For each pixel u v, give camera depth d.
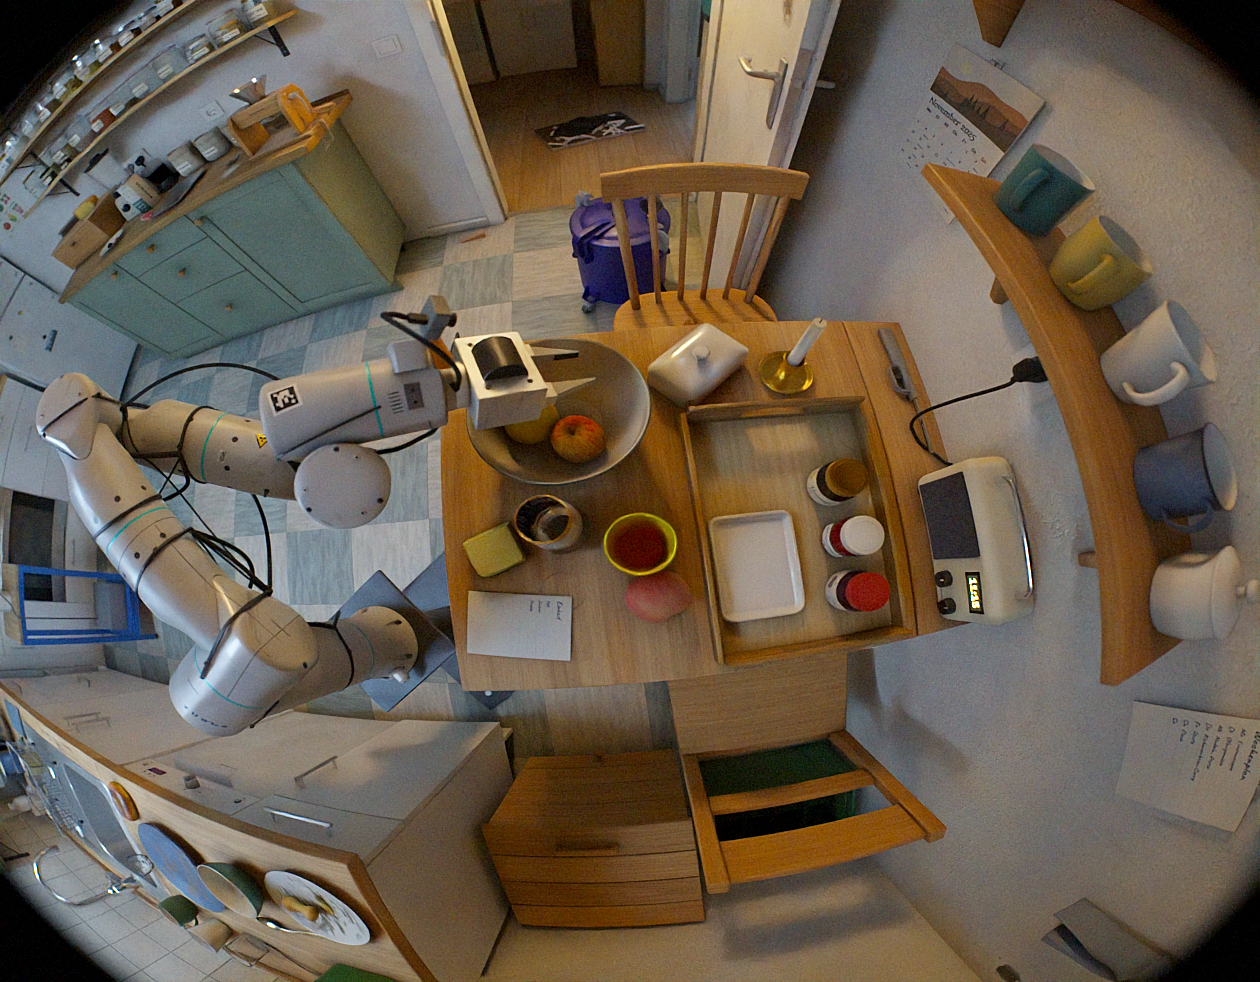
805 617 0.601
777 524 0.624
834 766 1.022
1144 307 0.239
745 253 1.011
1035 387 0.427
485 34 1.649
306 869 0.353
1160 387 0.204
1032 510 0.475
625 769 1.065
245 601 0.354
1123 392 0.244
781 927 0.611
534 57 1.913
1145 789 0.192
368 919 0.335
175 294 1.057
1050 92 0.184
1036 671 0.449
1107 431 0.248
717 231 1.275
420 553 1.361
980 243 0.301
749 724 0.835
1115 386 0.249
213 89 0.479
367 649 0.589
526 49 1.819
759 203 0.820
